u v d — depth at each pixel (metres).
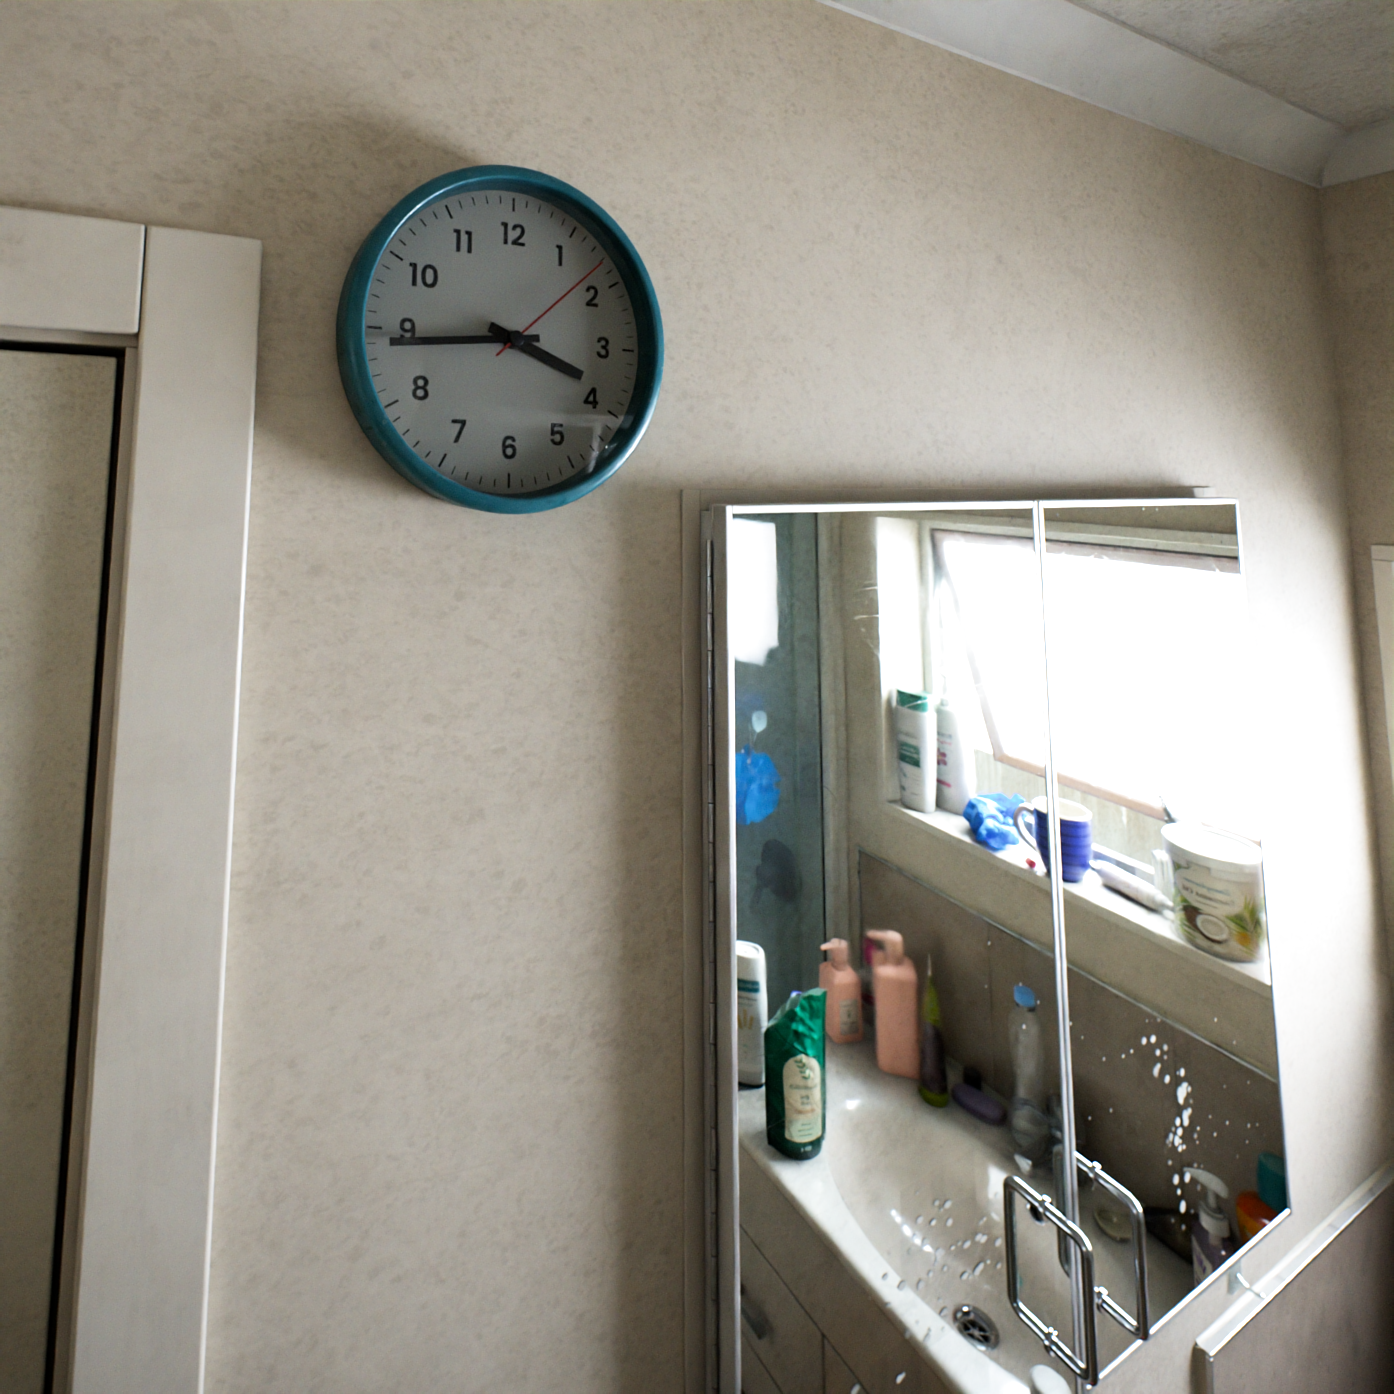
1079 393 0.805
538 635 0.510
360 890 0.447
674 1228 0.518
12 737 0.384
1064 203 0.823
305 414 0.456
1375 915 0.998
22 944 0.379
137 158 0.428
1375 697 1.029
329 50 0.481
